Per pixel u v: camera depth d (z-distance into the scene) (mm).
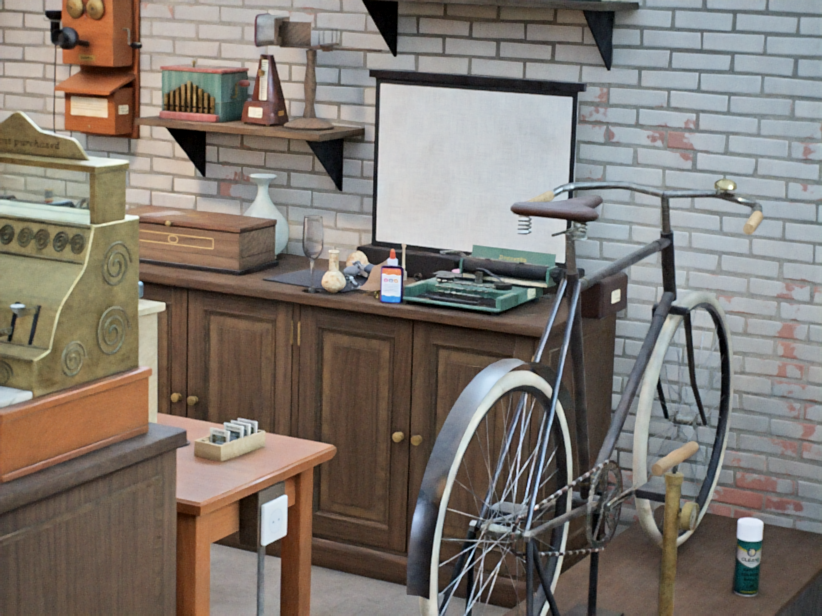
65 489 3093
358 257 5402
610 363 5237
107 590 3235
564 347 3921
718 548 4882
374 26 5493
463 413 3586
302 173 5705
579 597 4478
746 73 4959
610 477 5351
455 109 5289
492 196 5276
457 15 5355
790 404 5047
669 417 4795
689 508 3948
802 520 5084
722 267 5079
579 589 4534
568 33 5191
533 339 4794
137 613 3325
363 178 5600
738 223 5036
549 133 5157
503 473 4911
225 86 5586
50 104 6147
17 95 6213
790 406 5048
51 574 3088
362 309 5007
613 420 4333
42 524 3044
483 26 5317
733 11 4950
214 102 5574
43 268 3153
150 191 6004
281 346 5188
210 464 3689
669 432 5235
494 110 5229
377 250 5443
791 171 4939
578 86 5080
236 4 5723
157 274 5333
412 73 5328
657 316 4494
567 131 5129
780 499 5103
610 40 5115
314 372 5147
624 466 5321
